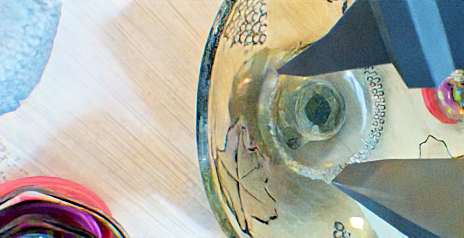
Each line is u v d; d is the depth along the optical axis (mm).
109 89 321
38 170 306
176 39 340
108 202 331
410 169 159
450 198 144
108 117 323
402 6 73
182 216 360
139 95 332
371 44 104
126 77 326
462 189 146
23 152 301
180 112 348
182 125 350
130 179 336
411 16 73
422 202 146
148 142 339
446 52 80
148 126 338
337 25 109
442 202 143
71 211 298
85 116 316
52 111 306
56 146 310
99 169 325
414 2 73
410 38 76
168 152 348
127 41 323
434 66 78
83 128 316
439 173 154
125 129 330
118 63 322
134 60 327
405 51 78
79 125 315
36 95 300
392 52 86
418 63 78
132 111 331
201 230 369
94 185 325
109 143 326
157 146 343
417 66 78
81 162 319
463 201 142
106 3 313
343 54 114
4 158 296
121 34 321
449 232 133
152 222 349
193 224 365
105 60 318
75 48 308
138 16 325
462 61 80
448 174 153
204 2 346
